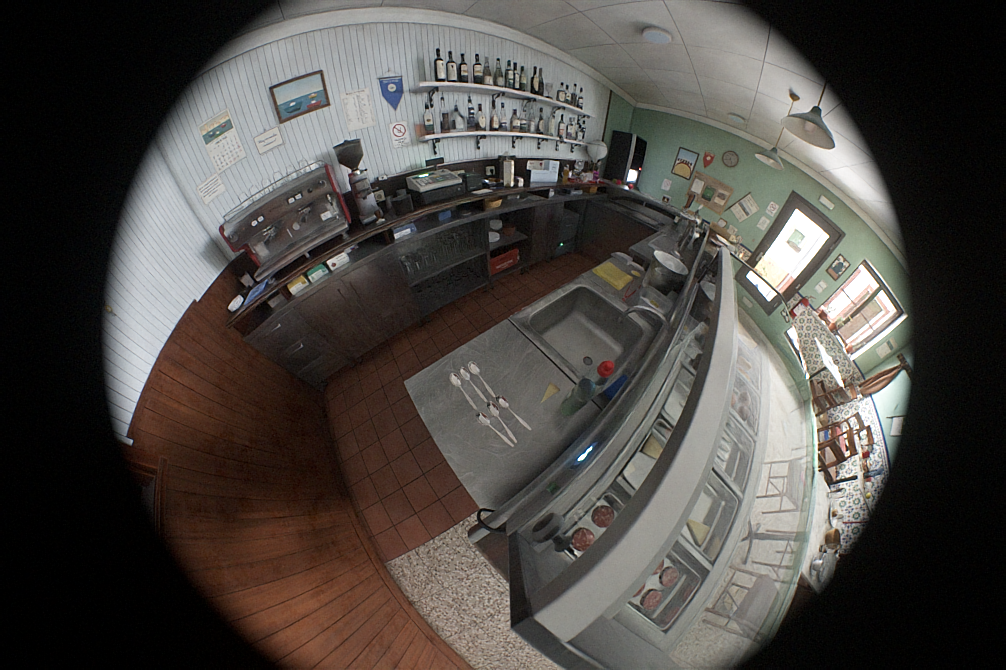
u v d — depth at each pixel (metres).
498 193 1.312
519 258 2.242
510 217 1.950
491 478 0.414
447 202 1.138
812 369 1.016
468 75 0.779
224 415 0.324
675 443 0.100
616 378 0.588
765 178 0.890
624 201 2.114
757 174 0.960
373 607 0.301
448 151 1.240
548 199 1.678
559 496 0.193
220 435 0.262
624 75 0.940
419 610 0.440
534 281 2.230
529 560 0.112
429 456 1.120
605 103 1.498
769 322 0.179
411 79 0.629
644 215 1.891
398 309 1.445
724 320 0.166
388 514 0.840
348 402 1.298
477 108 1.052
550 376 0.591
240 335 0.589
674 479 0.080
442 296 1.844
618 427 0.249
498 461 0.441
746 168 1.048
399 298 1.388
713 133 1.117
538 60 0.831
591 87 1.241
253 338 0.663
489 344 0.663
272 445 0.539
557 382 0.579
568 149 1.878
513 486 0.402
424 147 1.104
